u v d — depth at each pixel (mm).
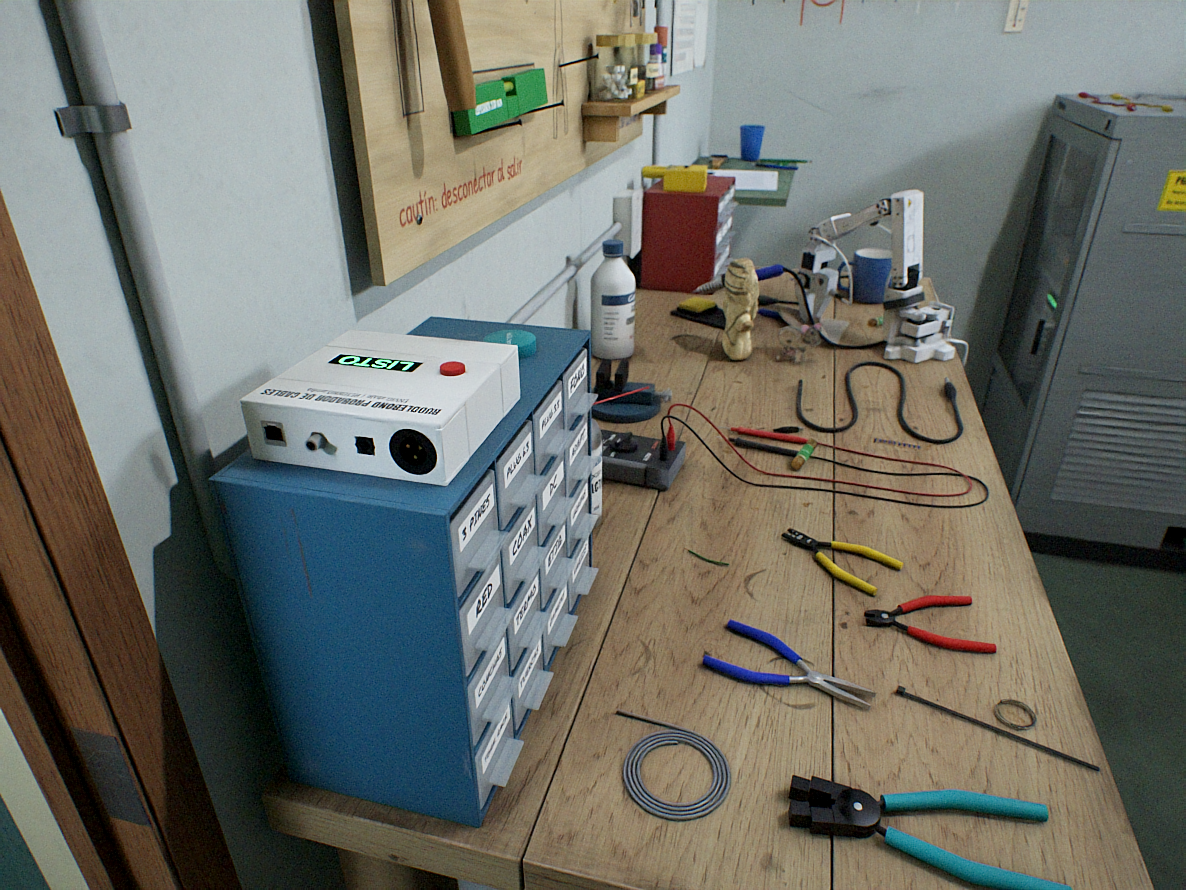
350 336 553
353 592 471
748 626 714
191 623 518
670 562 814
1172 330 1969
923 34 2351
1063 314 2017
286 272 570
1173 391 2033
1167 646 1985
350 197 638
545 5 929
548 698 651
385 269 646
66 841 521
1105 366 2048
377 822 551
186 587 510
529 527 576
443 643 471
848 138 2530
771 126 2573
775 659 689
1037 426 2174
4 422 375
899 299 1252
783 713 636
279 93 540
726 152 2644
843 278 1708
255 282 539
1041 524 2288
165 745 504
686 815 552
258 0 510
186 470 498
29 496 393
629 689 659
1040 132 2387
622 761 595
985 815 553
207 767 551
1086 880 511
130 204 415
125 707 468
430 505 433
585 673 675
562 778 582
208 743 549
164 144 451
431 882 661
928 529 864
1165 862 1477
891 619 724
